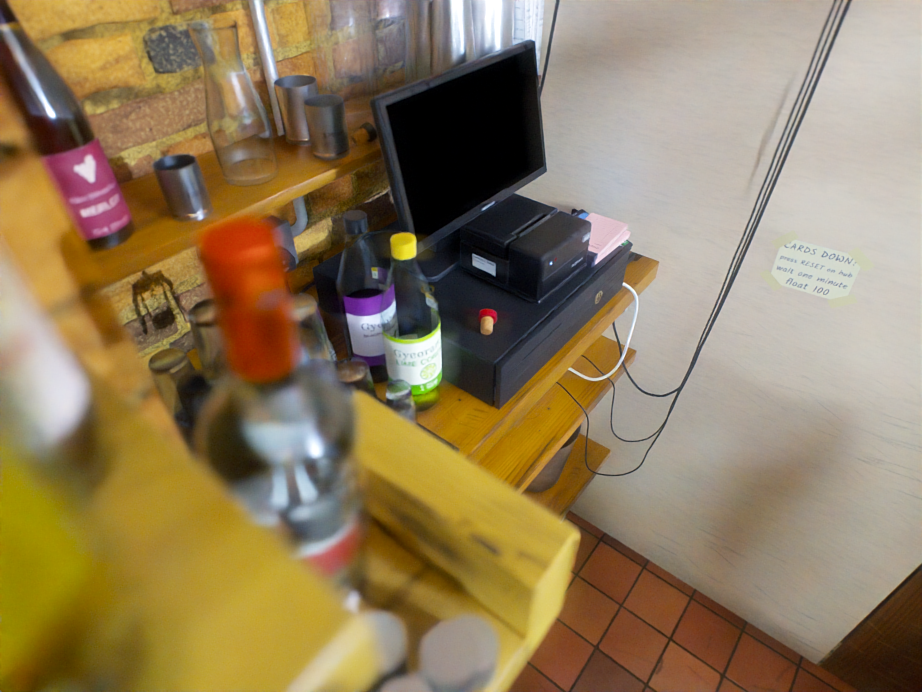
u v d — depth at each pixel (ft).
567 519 6.313
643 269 3.927
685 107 3.384
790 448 4.157
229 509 0.734
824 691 5.015
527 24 3.513
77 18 2.317
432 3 3.143
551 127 4.019
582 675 5.134
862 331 3.414
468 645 1.179
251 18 2.864
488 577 1.356
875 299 3.277
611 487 5.714
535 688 5.060
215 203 2.515
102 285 2.142
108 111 2.549
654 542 5.739
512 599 1.335
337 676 0.629
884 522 3.988
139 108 2.636
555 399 4.168
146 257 2.230
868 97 2.818
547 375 3.167
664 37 3.258
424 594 1.482
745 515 4.775
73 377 0.696
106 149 2.595
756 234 3.509
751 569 5.066
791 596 4.929
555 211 3.256
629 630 5.421
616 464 5.481
